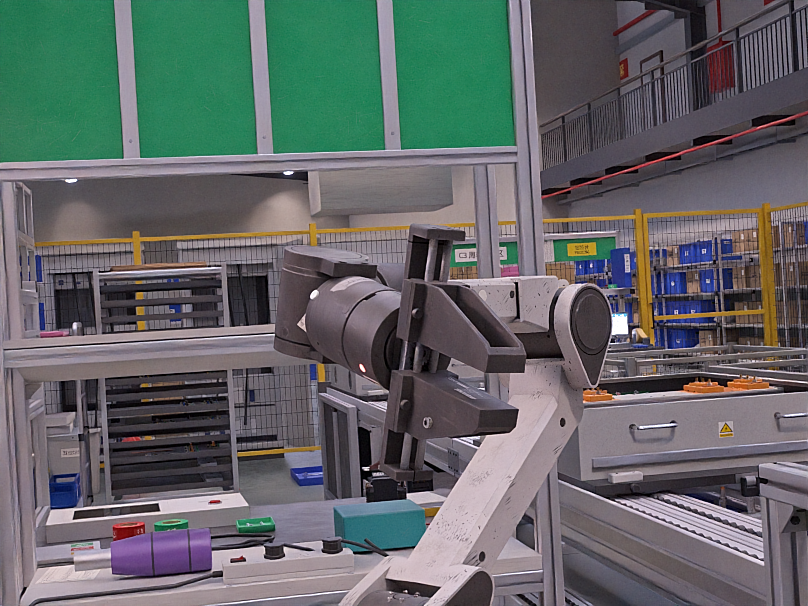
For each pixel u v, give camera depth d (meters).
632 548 2.730
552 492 2.250
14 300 2.355
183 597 2.117
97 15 2.114
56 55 2.100
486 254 2.540
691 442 3.159
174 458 7.369
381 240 9.638
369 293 0.750
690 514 2.745
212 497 2.922
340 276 0.789
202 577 2.154
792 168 16.793
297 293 0.809
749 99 16.524
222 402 7.903
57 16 2.101
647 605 4.776
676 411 3.152
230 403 7.407
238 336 2.146
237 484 7.411
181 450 7.786
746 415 3.190
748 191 18.066
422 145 2.225
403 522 2.352
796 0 19.032
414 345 0.715
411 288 0.695
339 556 2.182
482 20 2.249
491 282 0.937
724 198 18.835
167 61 2.137
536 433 0.963
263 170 2.157
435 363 0.717
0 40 2.083
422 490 5.726
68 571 2.343
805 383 3.522
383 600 0.881
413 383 0.703
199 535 2.253
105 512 7.923
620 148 21.143
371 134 2.206
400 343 0.717
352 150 2.199
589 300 0.983
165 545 2.231
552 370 0.991
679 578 2.489
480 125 2.246
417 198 2.732
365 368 0.727
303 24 2.184
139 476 7.327
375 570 0.921
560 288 0.996
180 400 8.028
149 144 2.129
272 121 2.172
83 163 2.097
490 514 0.916
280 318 0.822
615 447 3.118
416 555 0.915
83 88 2.109
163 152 2.134
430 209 2.861
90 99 2.111
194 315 7.400
